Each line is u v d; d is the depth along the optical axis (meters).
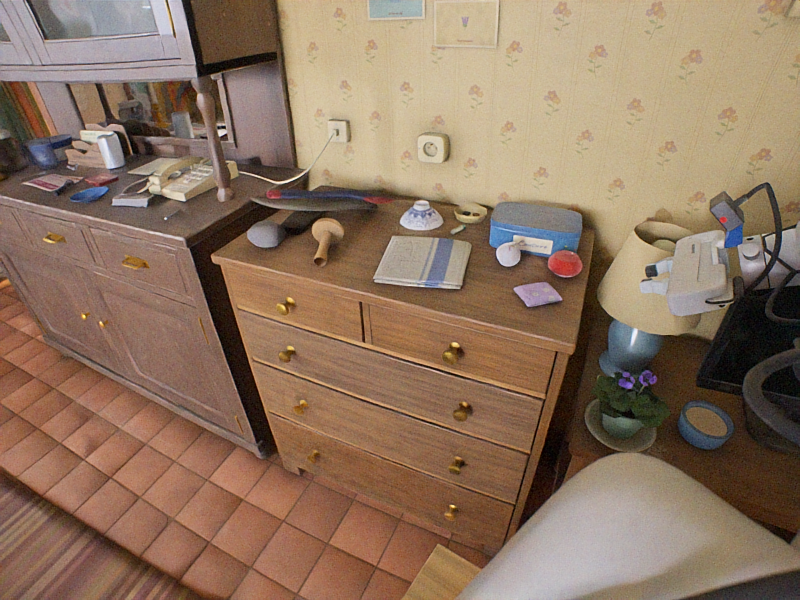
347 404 1.064
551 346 0.702
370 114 1.125
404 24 0.963
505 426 0.866
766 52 0.714
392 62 1.025
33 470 1.449
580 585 0.137
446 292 0.815
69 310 1.571
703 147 0.830
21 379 1.842
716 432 0.744
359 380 0.991
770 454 0.738
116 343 1.506
